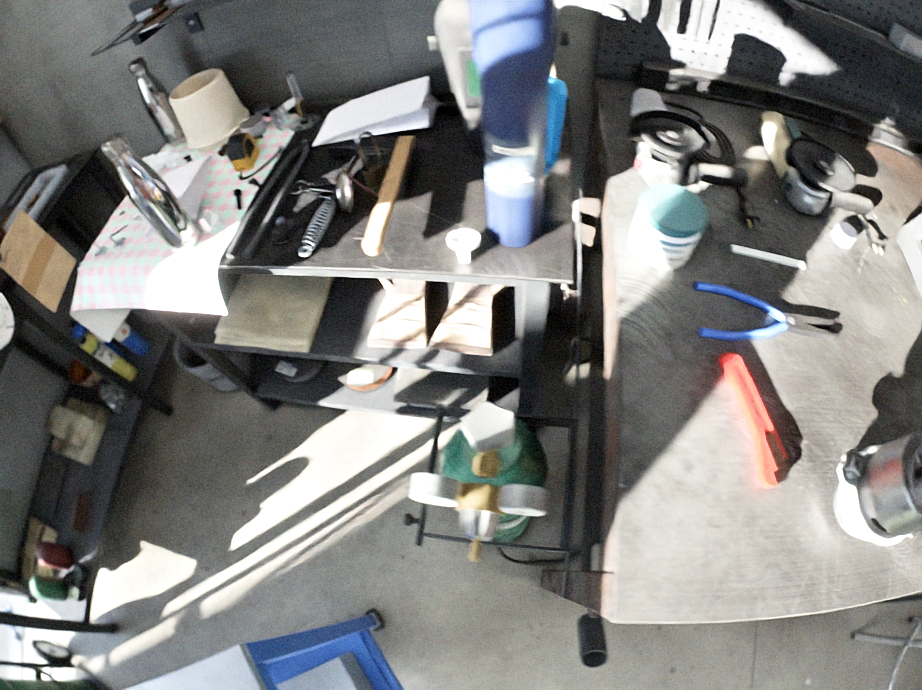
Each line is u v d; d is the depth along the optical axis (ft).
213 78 2.689
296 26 2.500
